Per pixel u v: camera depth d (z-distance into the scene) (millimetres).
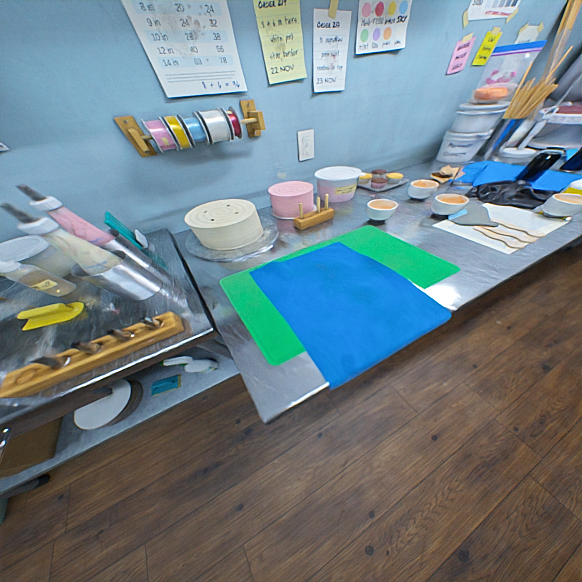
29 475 698
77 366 347
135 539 746
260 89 587
